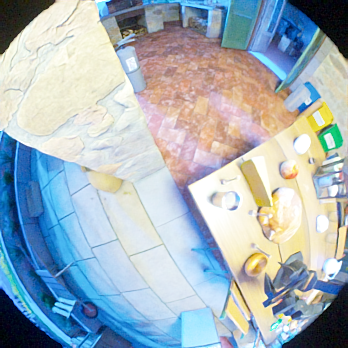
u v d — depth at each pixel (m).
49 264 0.879
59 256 1.026
